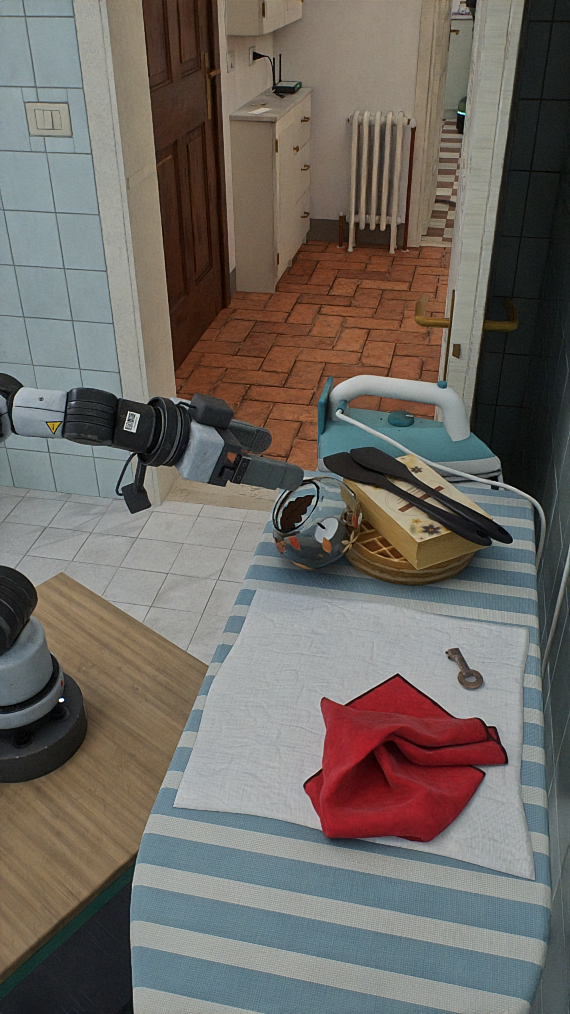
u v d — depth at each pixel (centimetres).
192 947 67.9
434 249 498.5
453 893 71.6
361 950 67.6
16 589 98.2
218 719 87.4
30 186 228.8
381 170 484.2
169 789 80.5
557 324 170.8
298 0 431.7
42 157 223.7
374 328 400.9
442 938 68.4
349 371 362.3
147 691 117.1
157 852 75.0
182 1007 64.2
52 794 103.2
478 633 97.7
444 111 835.0
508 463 244.9
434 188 558.3
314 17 448.9
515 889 71.8
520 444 225.2
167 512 275.6
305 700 89.5
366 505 108.4
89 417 79.7
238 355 377.1
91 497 283.3
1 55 211.6
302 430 320.0
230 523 270.2
